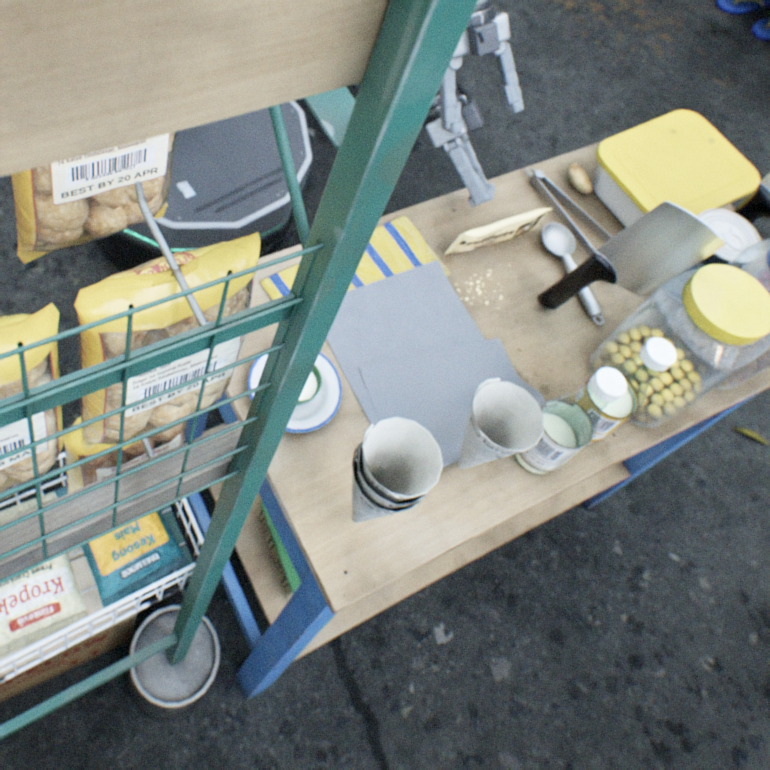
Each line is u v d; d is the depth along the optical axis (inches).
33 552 29.20
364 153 16.89
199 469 31.36
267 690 63.58
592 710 66.97
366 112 16.38
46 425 23.97
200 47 13.50
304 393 43.19
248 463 29.78
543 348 48.37
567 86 104.68
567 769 64.55
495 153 96.67
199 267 22.99
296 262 48.56
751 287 42.04
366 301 47.77
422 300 48.56
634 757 65.83
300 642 48.78
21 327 20.89
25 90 12.53
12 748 59.27
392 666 65.93
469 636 68.09
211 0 12.83
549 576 71.76
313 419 43.04
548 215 53.79
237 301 23.84
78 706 61.09
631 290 45.67
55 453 27.00
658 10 115.53
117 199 26.71
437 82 15.61
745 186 53.58
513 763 64.07
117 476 25.57
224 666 63.89
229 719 62.22
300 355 23.50
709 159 54.42
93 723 60.72
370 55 15.79
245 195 74.23
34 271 78.45
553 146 98.81
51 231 26.88
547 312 49.76
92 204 27.67
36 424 22.81
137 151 25.06
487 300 49.47
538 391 46.82
